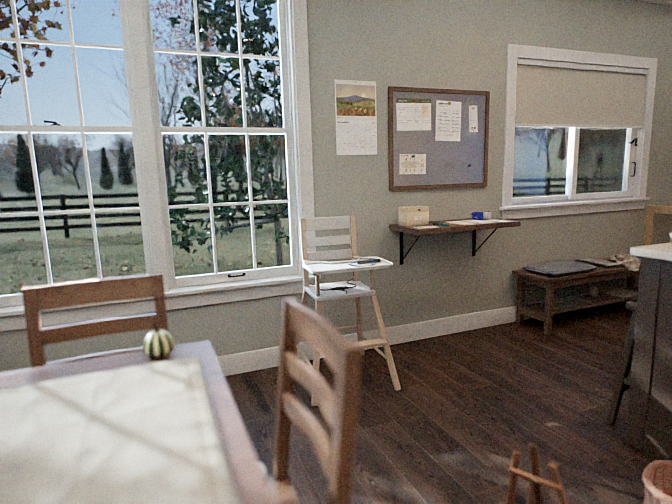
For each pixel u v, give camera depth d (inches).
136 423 37.32
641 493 70.71
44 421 38.10
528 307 145.84
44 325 99.49
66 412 39.47
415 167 128.90
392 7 119.76
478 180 137.86
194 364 48.64
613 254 166.07
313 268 99.74
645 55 157.31
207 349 54.07
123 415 38.69
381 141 124.27
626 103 156.73
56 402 41.17
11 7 92.90
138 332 107.74
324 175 119.51
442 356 125.12
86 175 101.15
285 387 47.54
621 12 150.23
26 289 55.22
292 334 46.97
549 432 87.72
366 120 121.46
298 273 122.49
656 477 68.85
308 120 114.98
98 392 42.82
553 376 111.19
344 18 115.33
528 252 150.36
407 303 135.28
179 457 32.45
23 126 95.22
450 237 137.63
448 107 130.08
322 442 38.40
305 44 111.88
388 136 124.59
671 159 170.41
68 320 101.13
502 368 116.49
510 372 114.07
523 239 148.71
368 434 88.83
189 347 54.88
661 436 77.86
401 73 123.53
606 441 84.33
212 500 28.08
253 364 119.20
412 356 125.71
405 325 135.56
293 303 45.53
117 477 30.64
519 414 94.46
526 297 152.99
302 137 115.05
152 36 103.04
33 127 95.90
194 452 33.02
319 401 39.64
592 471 76.14
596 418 92.12
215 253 114.37
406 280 133.95
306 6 110.61
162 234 106.09
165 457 32.53
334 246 123.60
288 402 46.02
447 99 129.61
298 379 44.35
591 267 142.25
